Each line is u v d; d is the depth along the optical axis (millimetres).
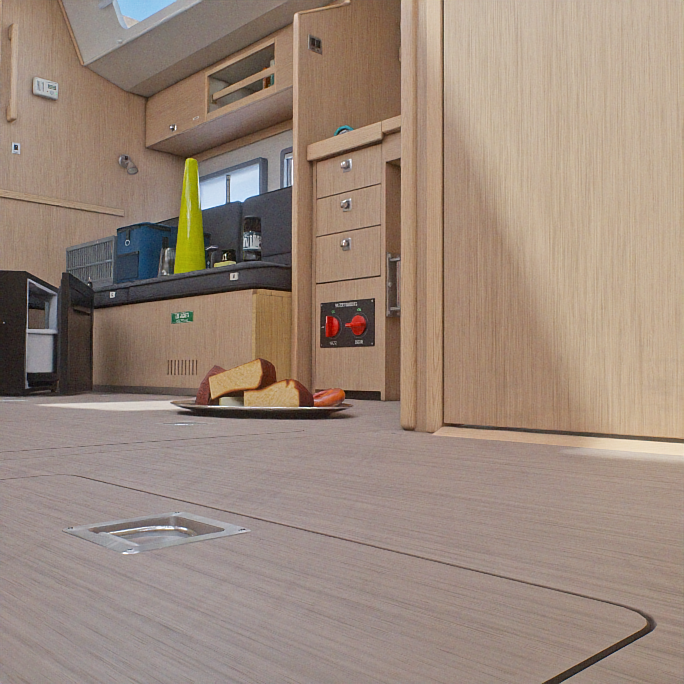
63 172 3705
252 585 311
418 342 1123
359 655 235
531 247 980
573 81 943
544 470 681
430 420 1092
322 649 240
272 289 2464
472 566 343
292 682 214
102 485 581
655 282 861
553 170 960
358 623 265
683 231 839
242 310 2437
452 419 1066
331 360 2448
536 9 985
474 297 1044
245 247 2520
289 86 3150
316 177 2527
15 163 3542
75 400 2226
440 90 1096
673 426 841
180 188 4172
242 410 1413
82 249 3515
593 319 915
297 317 2477
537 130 979
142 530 432
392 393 2294
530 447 889
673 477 639
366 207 2348
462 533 413
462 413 1054
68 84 3732
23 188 3566
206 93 3603
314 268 2518
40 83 3600
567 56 950
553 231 958
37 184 3613
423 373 1114
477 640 249
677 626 263
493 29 1033
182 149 4052
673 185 849
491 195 1028
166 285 2764
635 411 873
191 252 2807
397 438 1002
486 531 419
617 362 891
